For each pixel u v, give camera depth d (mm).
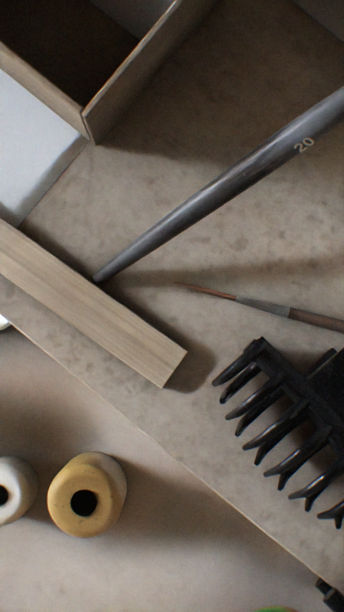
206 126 469
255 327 466
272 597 757
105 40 467
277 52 470
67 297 460
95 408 762
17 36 467
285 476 448
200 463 464
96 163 469
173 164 468
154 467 761
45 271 461
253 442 432
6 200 468
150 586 758
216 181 417
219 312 466
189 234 467
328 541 463
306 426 464
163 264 467
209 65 470
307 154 468
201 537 759
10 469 709
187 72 470
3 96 469
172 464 761
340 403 428
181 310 466
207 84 470
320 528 463
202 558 758
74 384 763
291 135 393
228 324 466
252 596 757
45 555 759
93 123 426
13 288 467
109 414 762
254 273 467
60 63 467
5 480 706
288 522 463
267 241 467
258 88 469
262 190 468
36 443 762
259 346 428
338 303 466
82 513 748
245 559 758
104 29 467
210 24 470
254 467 464
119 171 468
